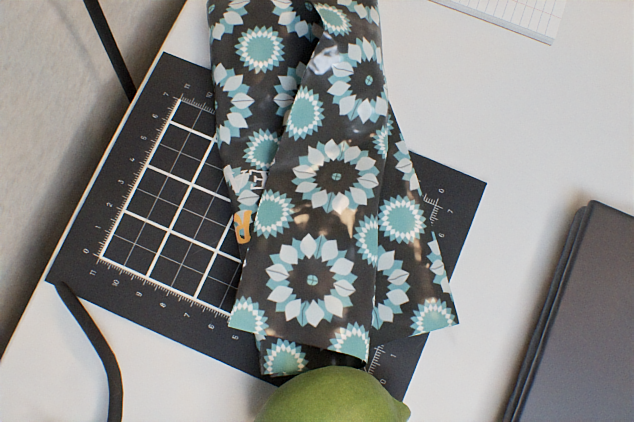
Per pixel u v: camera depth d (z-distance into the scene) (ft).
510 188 1.332
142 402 1.222
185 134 1.333
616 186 1.338
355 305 1.190
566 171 1.343
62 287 1.249
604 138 1.362
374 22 1.323
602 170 1.346
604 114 1.374
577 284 1.210
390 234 1.278
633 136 1.364
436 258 1.278
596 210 1.243
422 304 1.241
